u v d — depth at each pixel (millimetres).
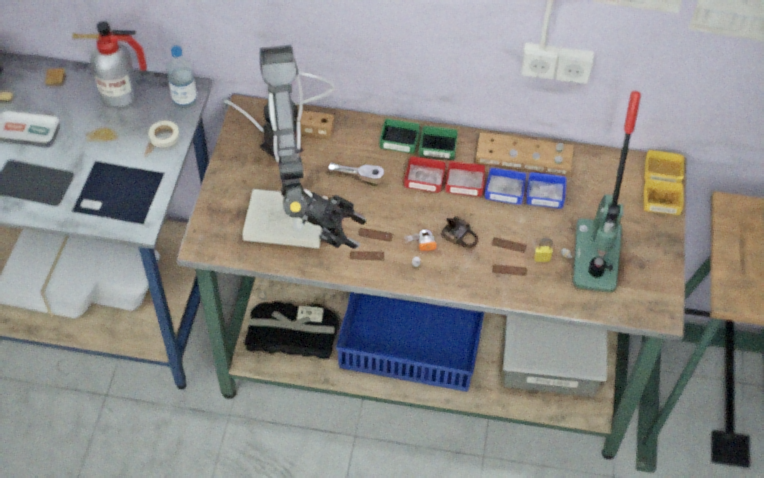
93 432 3571
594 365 3373
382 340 3571
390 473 3508
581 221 3058
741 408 3656
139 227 2983
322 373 3503
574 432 3444
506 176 3152
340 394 3498
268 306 3593
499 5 2902
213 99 3376
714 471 3526
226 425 3594
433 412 3632
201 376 3694
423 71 3137
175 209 3856
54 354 3731
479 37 3001
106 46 3074
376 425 3603
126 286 3503
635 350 3777
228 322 3815
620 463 3539
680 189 3126
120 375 3691
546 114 3190
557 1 2859
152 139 3135
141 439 3560
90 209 3014
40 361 3715
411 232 3050
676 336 2883
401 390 3473
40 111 3213
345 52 3129
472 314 3632
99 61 3102
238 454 3537
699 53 2915
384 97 3246
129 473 3493
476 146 3229
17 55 3340
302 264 2984
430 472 3512
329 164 3182
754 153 3172
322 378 3493
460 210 3096
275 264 2983
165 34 3189
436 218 3078
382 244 3025
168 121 3174
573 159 3207
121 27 3196
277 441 3565
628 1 2818
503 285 2956
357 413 3626
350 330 3591
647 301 2934
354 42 3093
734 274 2988
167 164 3108
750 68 2925
